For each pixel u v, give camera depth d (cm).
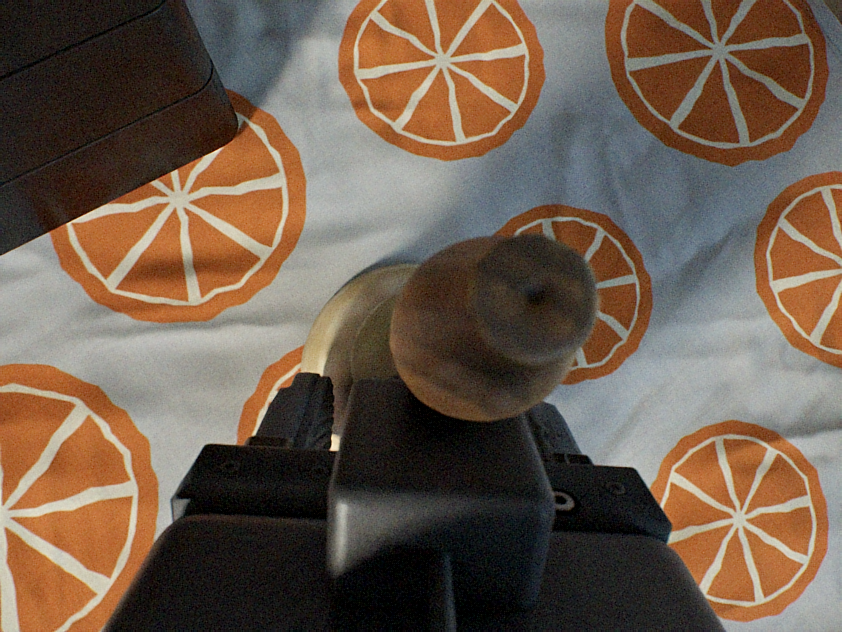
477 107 22.7
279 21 22.3
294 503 10.2
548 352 5.1
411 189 21.9
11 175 16.4
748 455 21.9
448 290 5.9
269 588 8.3
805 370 22.6
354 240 21.4
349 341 17.2
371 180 21.8
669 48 23.9
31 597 18.7
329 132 21.9
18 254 20.1
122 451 19.6
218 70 21.7
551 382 6.3
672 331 22.3
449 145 22.3
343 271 21.2
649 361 22.0
